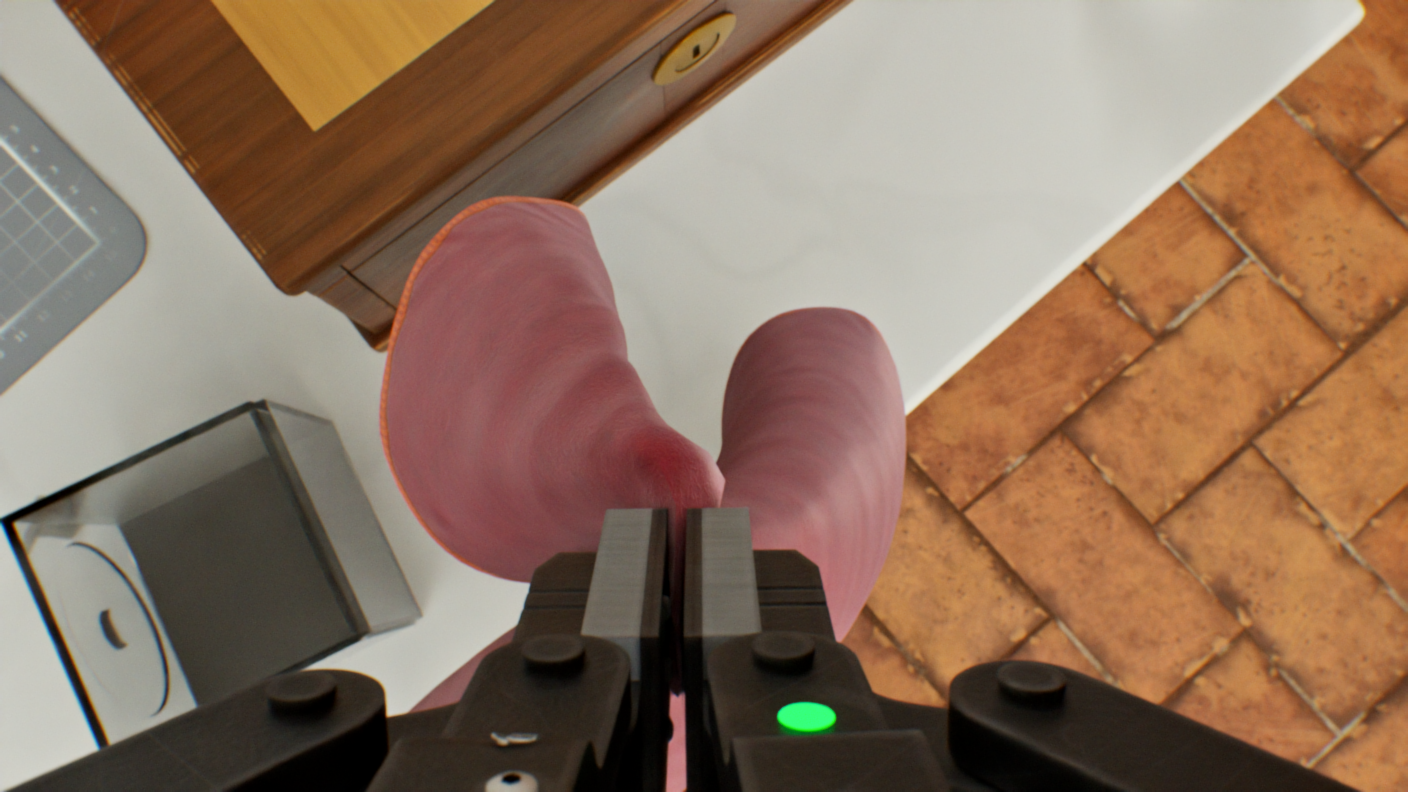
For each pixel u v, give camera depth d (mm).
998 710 101
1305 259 1431
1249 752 95
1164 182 484
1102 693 103
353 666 461
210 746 97
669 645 147
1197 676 1381
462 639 463
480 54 363
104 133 482
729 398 344
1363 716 1378
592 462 165
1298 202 1438
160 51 362
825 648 111
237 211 357
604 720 100
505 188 419
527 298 212
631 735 109
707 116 484
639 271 478
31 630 462
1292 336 1421
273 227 357
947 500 1399
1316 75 1453
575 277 216
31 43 485
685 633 117
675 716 185
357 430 470
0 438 469
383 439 241
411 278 248
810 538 199
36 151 478
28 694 459
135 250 474
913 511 1396
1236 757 94
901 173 483
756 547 177
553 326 199
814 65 487
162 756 96
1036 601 1388
